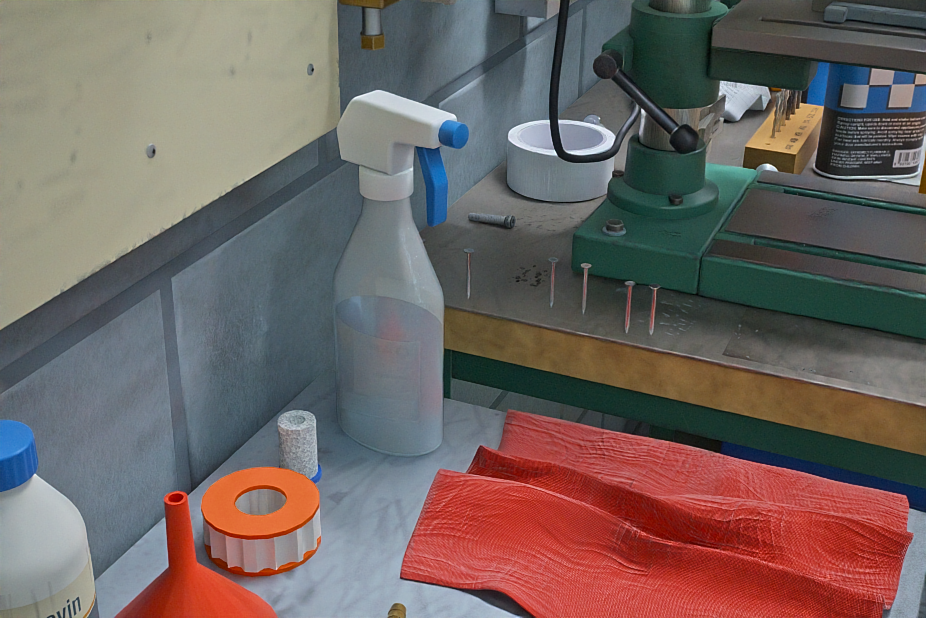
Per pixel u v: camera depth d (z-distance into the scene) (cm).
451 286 100.8
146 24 67.1
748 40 90.4
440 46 109.8
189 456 85.3
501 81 124.8
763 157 120.7
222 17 73.3
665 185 104.8
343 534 80.2
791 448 94.7
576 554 78.0
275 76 79.9
